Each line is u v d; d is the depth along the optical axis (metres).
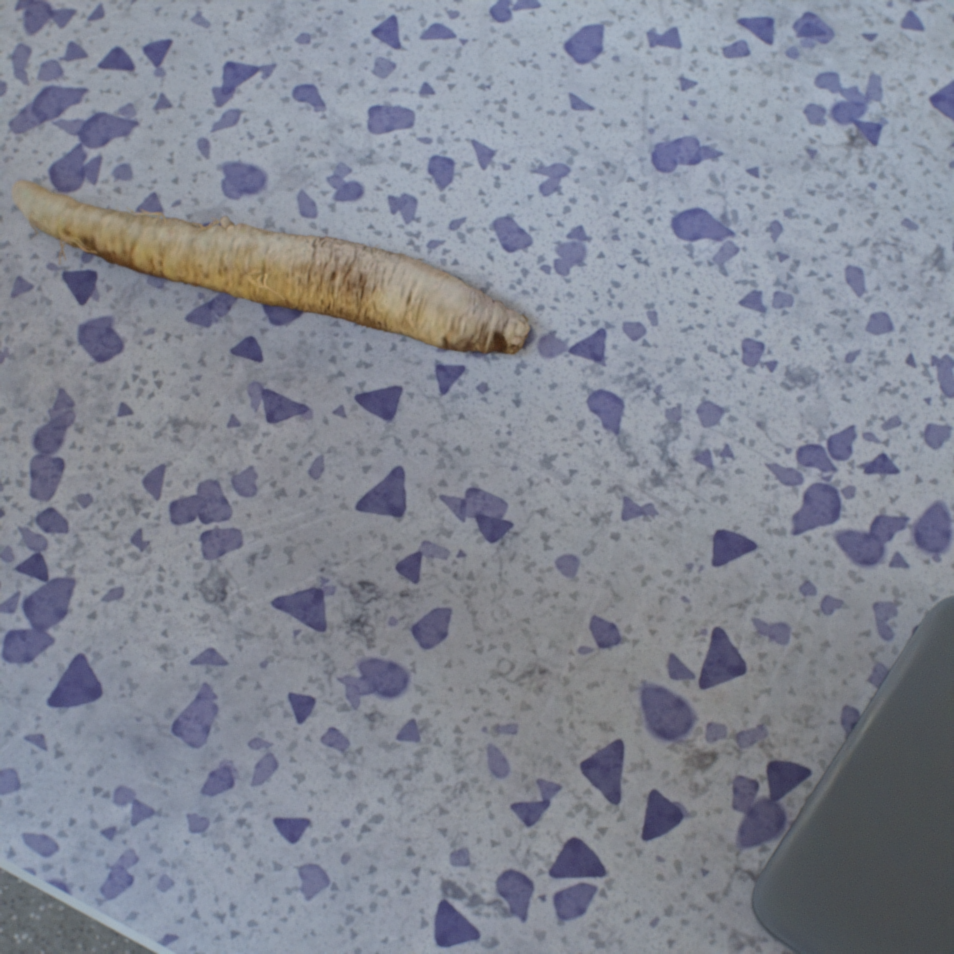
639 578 0.563
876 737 0.528
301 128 0.626
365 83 0.633
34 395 0.586
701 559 0.566
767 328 0.597
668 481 0.576
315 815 0.534
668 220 0.612
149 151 0.622
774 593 0.561
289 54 0.637
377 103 0.630
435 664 0.552
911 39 0.642
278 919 0.522
